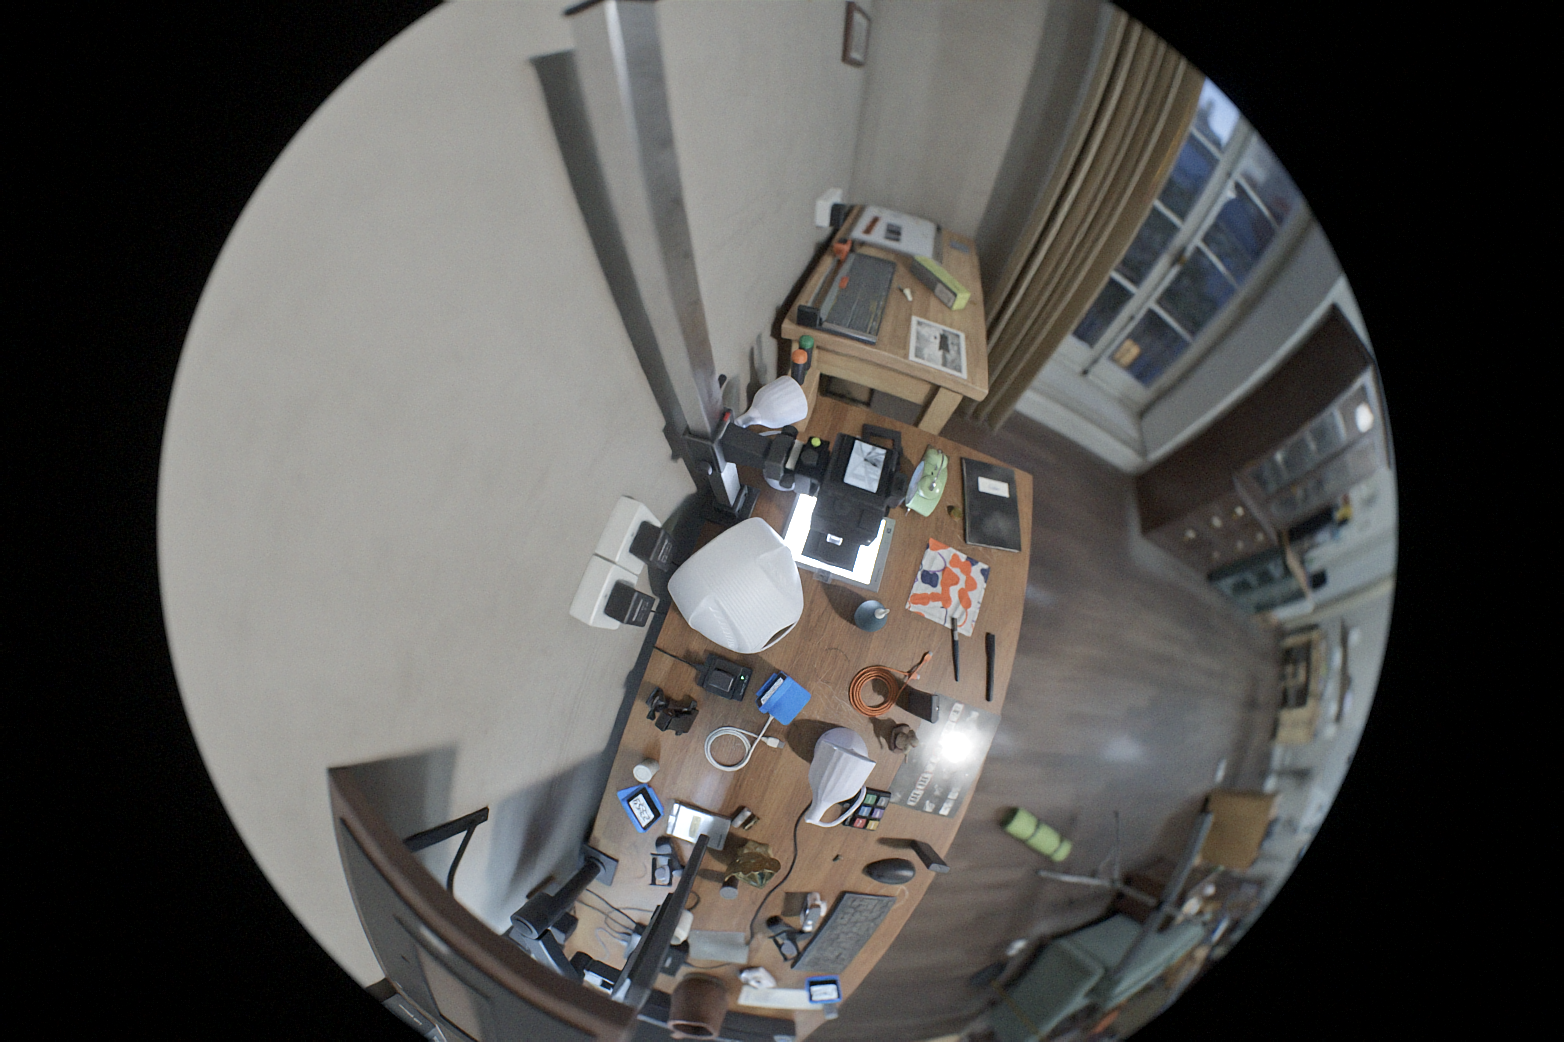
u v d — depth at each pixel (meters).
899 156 0.788
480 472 0.208
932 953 0.740
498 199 0.112
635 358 0.356
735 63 0.171
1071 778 1.054
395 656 0.144
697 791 0.532
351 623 0.106
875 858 0.478
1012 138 0.519
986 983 0.532
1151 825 0.800
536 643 0.327
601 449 0.360
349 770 0.074
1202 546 1.176
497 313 0.167
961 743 0.556
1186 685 1.119
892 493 0.426
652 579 0.621
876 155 0.815
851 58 0.323
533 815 0.334
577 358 0.269
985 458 0.764
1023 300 0.950
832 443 0.768
